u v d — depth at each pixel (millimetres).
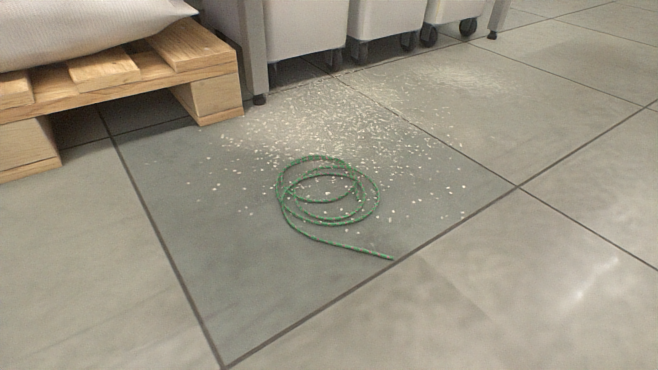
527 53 1158
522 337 425
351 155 697
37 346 399
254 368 389
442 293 467
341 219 564
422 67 1043
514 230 557
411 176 653
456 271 495
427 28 1134
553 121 823
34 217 547
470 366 397
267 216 564
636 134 790
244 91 891
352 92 906
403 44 1120
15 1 524
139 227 539
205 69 696
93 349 399
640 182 659
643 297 471
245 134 742
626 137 779
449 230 553
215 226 545
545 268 503
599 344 421
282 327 425
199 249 510
